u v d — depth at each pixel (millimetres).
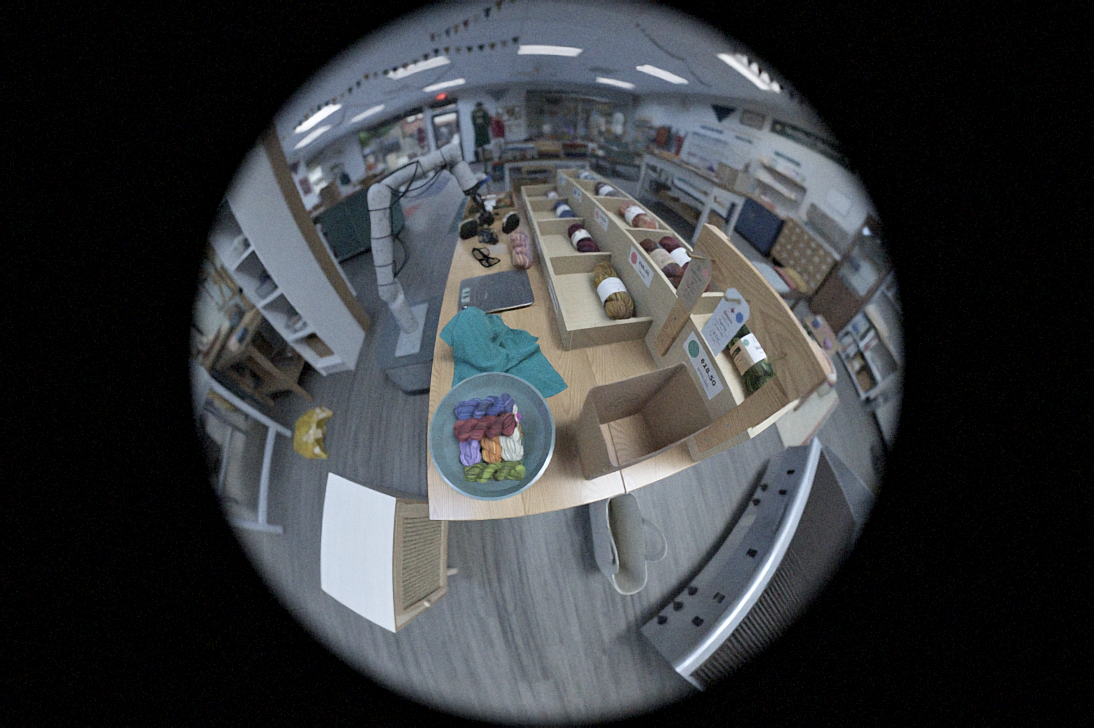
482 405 356
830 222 1068
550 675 346
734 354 357
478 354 443
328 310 1018
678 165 2028
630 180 4145
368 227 2018
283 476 722
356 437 1007
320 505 712
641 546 545
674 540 746
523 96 4175
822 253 1336
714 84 1372
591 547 773
